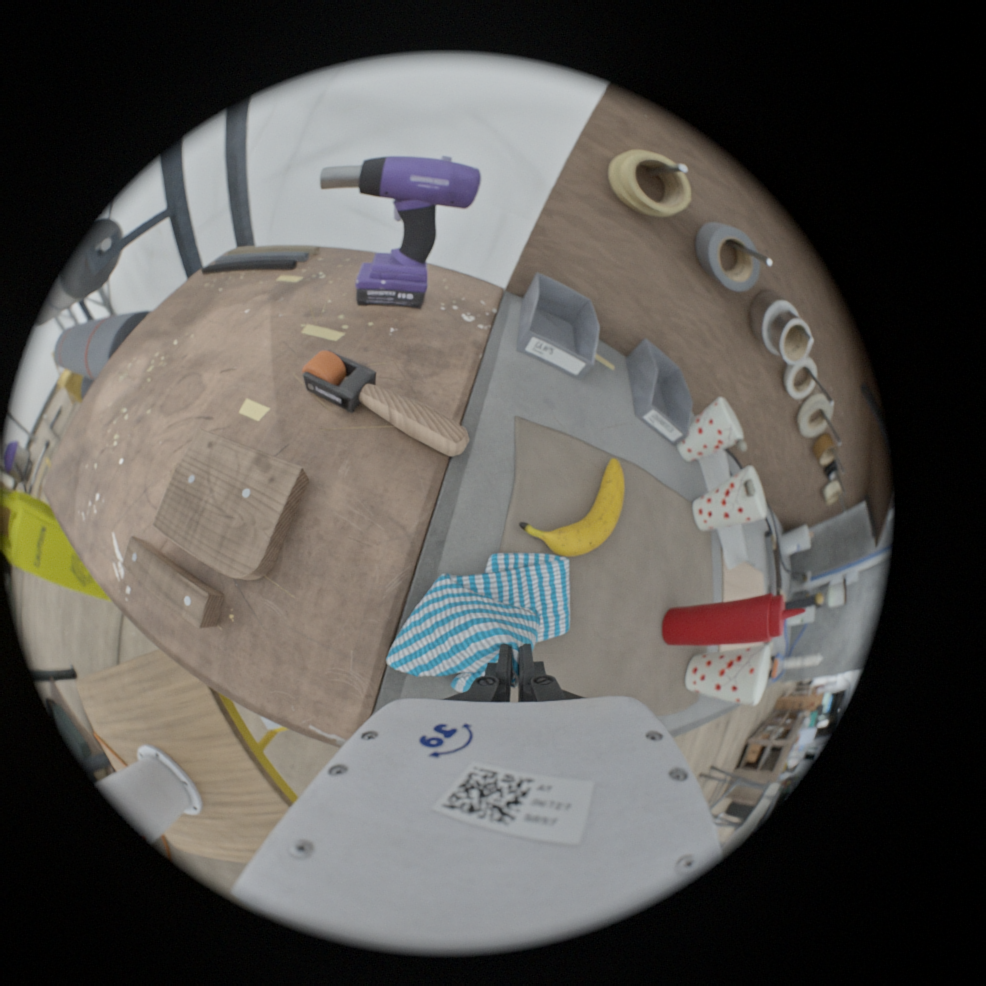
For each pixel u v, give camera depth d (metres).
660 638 0.268
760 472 0.496
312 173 0.354
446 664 0.170
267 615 0.193
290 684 0.178
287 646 0.189
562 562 0.243
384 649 0.208
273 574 0.205
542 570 0.247
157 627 0.151
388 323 0.328
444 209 0.506
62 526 0.110
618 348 0.455
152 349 0.232
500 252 0.611
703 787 0.844
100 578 0.132
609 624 0.257
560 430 0.329
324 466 0.247
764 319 0.164
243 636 0.180
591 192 0.191
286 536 0.218
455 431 0.252
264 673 0.175
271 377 0.264
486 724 0.065
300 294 0.321
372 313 0.330
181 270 0.609
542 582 0.245
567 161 0.153
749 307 0.193
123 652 0.567
